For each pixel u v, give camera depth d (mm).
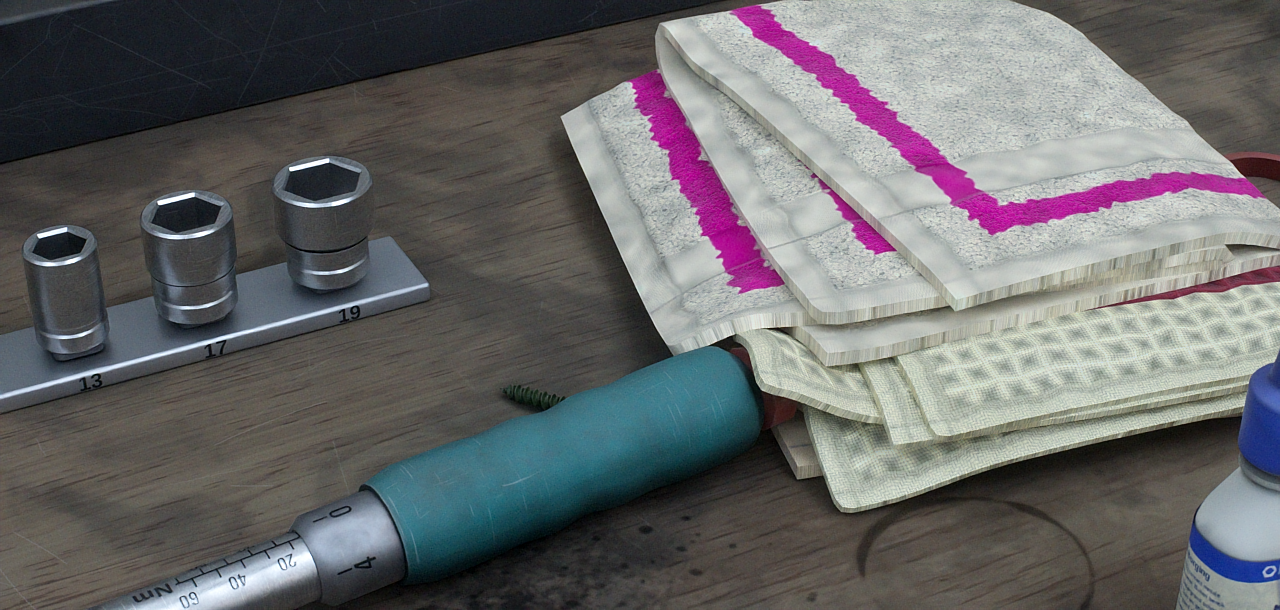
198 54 695
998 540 529
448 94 724
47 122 680
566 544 525
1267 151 701
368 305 606
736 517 536
